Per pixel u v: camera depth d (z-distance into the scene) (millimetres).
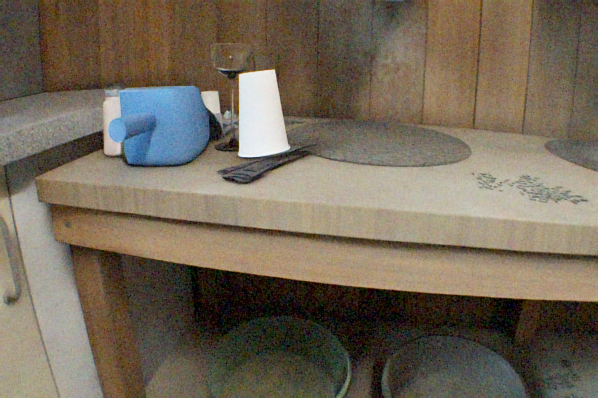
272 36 993
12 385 522
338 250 477
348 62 973
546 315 1038
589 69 842
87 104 740
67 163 658
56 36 1117
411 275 467
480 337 1047
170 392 864
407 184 514
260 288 1201
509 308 1057
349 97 997
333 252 479
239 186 498
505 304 1056
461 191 491
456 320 1101
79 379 697
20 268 551
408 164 595
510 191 494
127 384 675
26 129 512
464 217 420
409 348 891
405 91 964
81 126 641
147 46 1066
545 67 869
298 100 1025
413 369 899
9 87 1026
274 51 1002
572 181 546
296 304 1191
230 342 931
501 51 886
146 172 554
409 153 657
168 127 556
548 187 506
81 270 604
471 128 953
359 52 961
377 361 982
